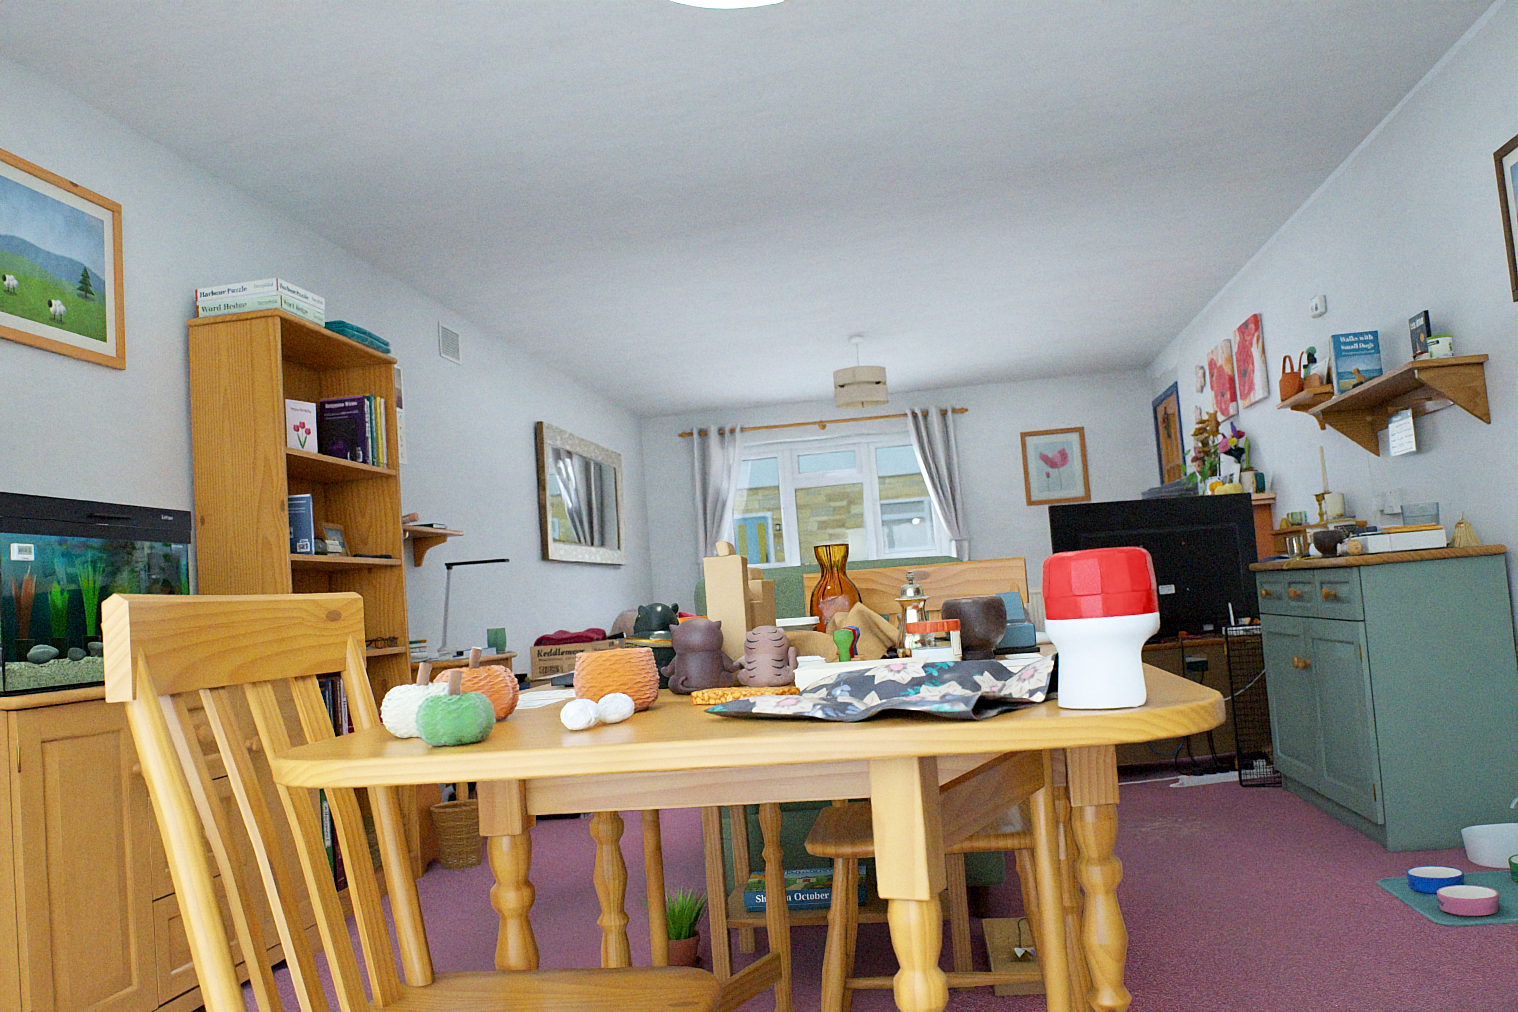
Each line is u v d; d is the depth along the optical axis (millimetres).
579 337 6380
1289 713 4207
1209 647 4998
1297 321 5152
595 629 5660
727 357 7200
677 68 3267
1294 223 5068
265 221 4027
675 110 3546
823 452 9197
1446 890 2827
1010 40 3243
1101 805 1356
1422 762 3381
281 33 2889
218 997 1011
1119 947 1345
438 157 3758
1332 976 2415
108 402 3158
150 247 3390
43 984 2207
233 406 3466
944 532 8998
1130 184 4532
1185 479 6799
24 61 2902
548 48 3089
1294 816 3971
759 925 2599
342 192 3989
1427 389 3830
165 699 1100
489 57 3112
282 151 3605
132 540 2609
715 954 2603
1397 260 4019
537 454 6699
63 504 2400
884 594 2432
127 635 1020
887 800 982
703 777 1438
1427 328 3684
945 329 6876
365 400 4036
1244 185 4635
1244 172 4480
